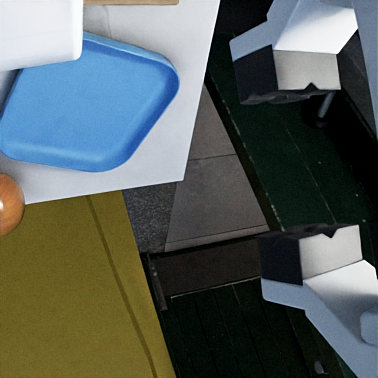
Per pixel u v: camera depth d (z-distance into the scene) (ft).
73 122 1.815
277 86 0.311
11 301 3.155
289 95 0.356
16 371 2.848
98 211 3.799
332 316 0.285
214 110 5.670
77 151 1.944
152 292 7.533
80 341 3.141
